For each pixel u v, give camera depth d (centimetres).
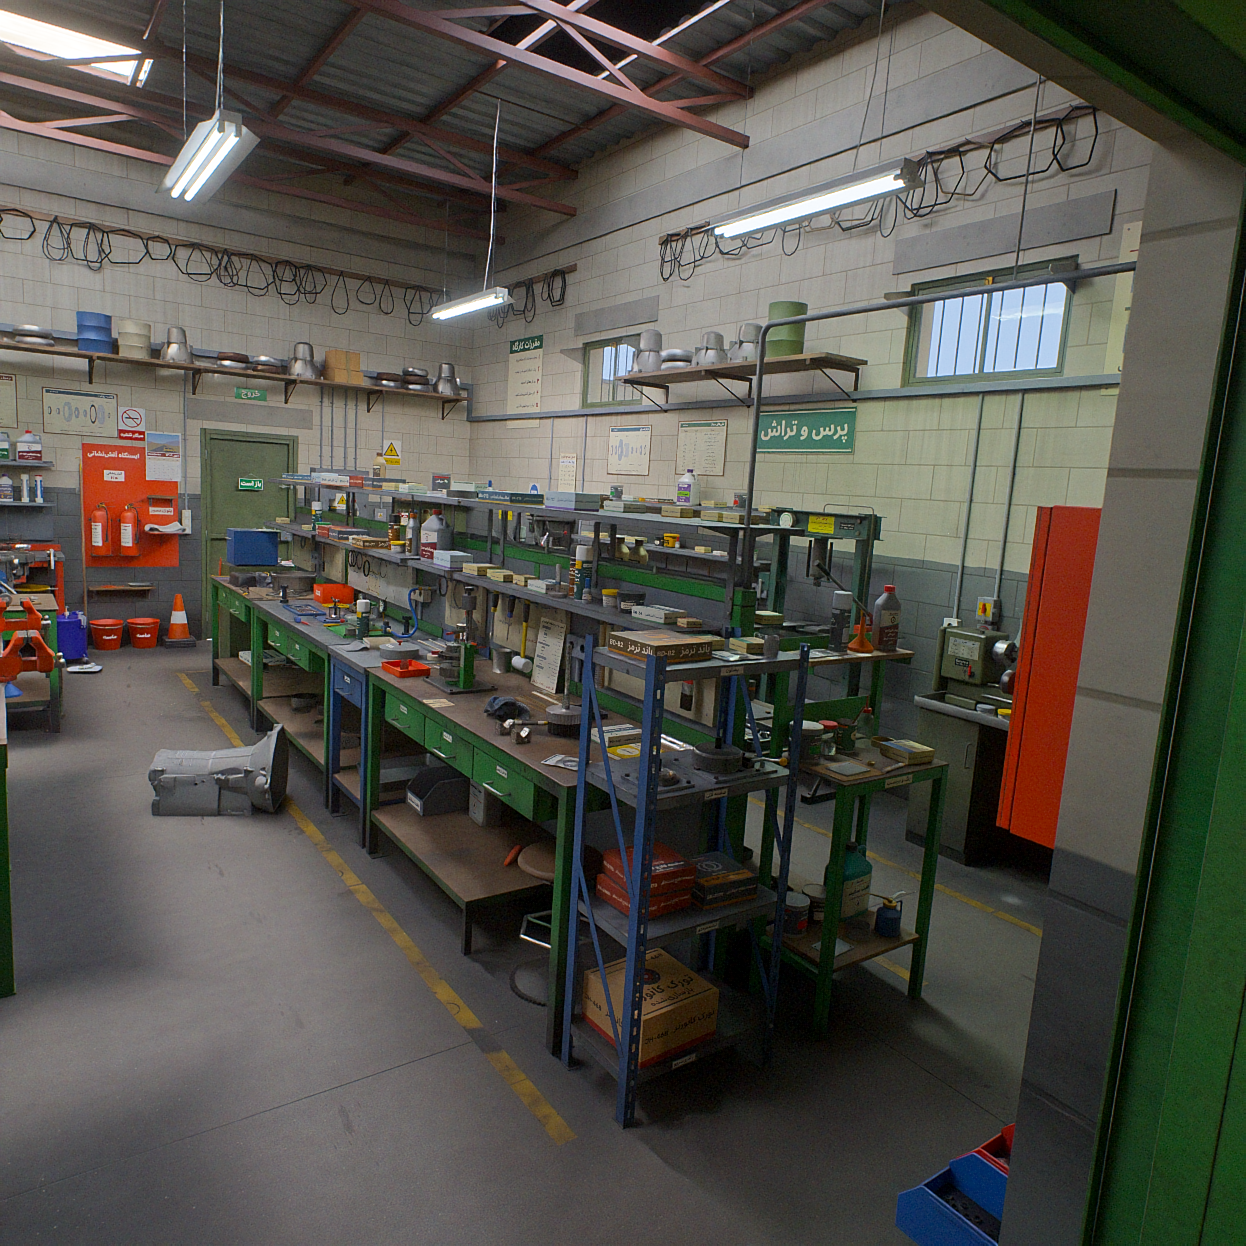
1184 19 48.4
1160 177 74.9
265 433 882.0
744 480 639.9
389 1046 274.4
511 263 909.1
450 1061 269.2
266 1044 271.7
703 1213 218.3
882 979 331.0
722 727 289.3
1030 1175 87.5
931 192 505.8
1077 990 83.0
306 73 642.4
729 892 263.7
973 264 485.8
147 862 388.9
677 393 699.1
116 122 758.4
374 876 389.2
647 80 639.4
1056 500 452.1
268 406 878.8
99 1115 238.2
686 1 537.3
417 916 356.3
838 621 304.3
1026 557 466.3
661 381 683.8
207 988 298.7
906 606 529.1
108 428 804.0
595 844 366.7
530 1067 268.7
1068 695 86.4
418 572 511.8
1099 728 80.6
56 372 775.8
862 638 312.2
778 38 562.6
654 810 233.9
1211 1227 65.5
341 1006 293.3
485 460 976.4
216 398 851.6
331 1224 208.4
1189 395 73.6
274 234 856.6
